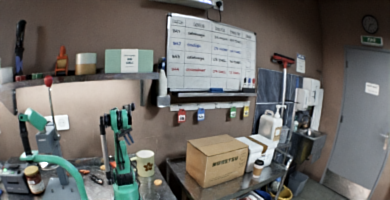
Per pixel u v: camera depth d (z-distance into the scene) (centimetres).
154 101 101.3
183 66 106.8
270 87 141.7
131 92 100.7
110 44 89.3
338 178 158.4
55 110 85.7
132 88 100.4
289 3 133.1
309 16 151.6
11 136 75.7
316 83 155.4
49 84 53.2
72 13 75.7
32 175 59.2
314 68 172.6
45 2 66.2
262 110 143.7
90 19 81.0
